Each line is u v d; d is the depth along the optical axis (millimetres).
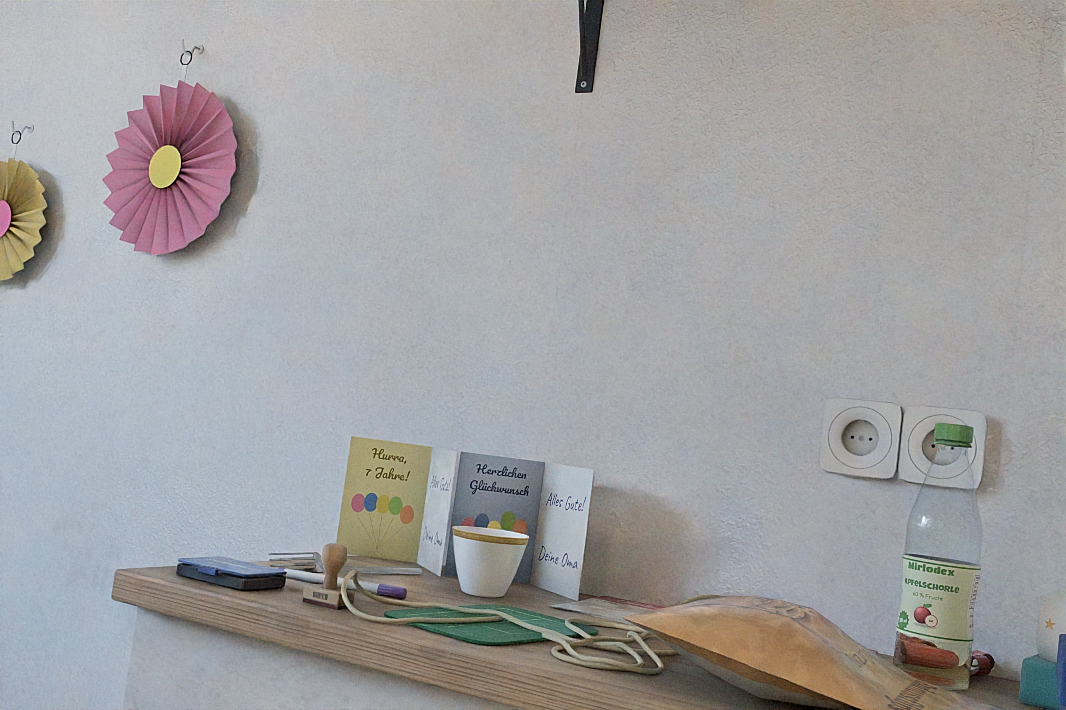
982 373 1102
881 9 1200
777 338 1206
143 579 995
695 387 1244
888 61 1189
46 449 1744
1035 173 1103
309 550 1471
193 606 962
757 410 1206
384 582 1149
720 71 1281
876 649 1115
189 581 996
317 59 1582
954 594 941
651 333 1278
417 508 1355
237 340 1583
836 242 1189
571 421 1312
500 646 880
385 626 901
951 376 1115
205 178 1624
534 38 1410
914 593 957
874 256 1168
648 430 1264
